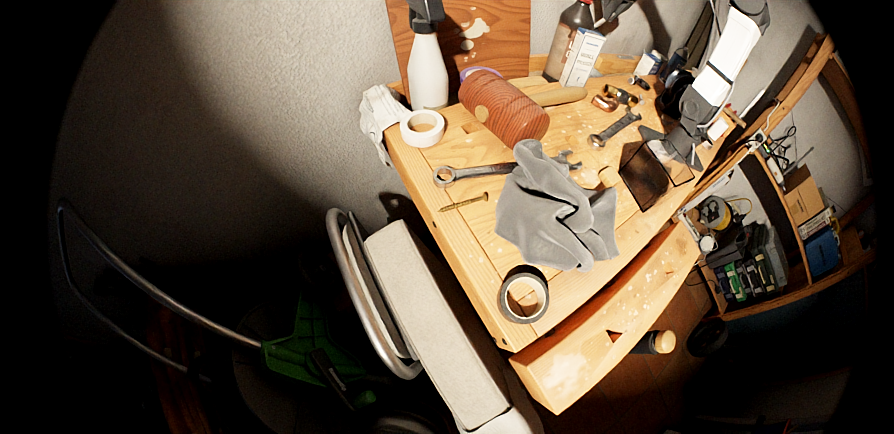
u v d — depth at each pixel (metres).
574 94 0.355
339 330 0.598
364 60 0.336
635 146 0.353
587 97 0.400
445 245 0.287
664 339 0.217
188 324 0.388
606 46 0.557
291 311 0.495
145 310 0.222
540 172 0.254
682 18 0.468
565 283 0.248
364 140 0.502
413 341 0.333
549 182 0.239
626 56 0.533
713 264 0.911
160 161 0.183
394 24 0.283
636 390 0.880
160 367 0.196
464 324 0.378
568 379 0.206
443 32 0.330
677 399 0.821
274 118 0.322
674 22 0.489
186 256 0.366
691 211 1.109
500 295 0.222
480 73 0.286
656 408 0.818
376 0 0.245
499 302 0.224
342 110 0.402
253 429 0.306
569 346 0.220
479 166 0.296
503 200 0.253
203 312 0.569
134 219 0.174
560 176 0.234
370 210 0.748
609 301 0.241
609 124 0.370
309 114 0.366
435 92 0.318
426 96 0.324
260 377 0.296
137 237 0.198
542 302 0.225
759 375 0.434
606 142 0.347
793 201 0.318
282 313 0.463
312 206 0.580
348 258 0.349
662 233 0.327
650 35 0.547
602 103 0.370
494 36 0.373
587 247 0.245
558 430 0.818
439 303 0.348
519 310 0.235
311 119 0.377
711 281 0.918
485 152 0.315
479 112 0.291
